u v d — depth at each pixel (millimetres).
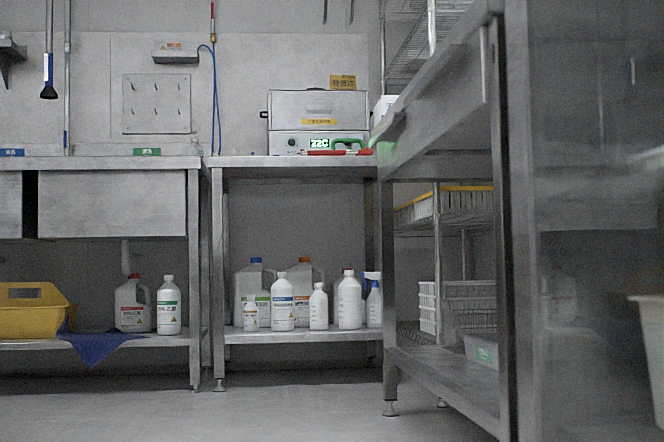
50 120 3290
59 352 3237
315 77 3415
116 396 2647
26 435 2028
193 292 2708
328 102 2968
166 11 3370
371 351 3286
